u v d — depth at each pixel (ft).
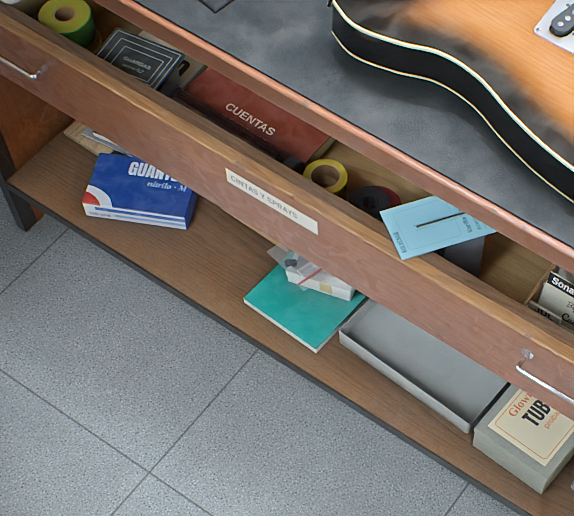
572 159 3.709
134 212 6.131
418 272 4.319
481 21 3.934
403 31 3.883
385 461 6.106
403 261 4.334
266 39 4.140
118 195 6.153
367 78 4.070
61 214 6.221
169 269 6.081
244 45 4.123
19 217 6.586
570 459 5.645
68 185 6.313
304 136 4.895
